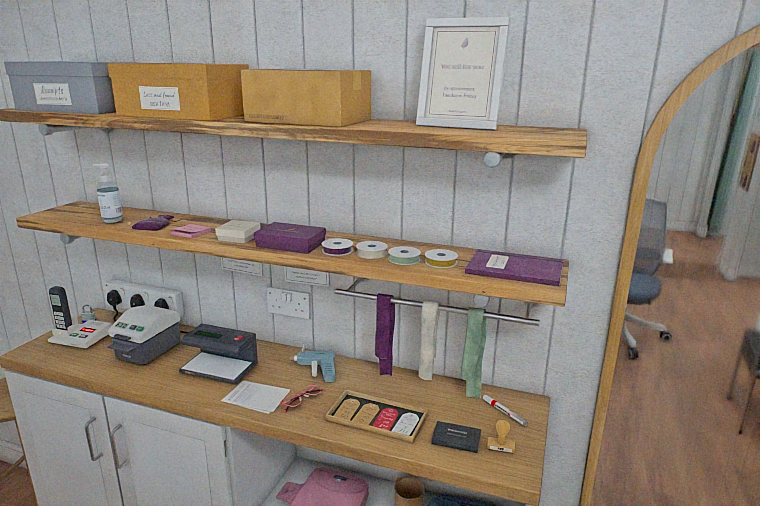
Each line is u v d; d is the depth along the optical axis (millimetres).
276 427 1360
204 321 1842
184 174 1679
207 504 1542
